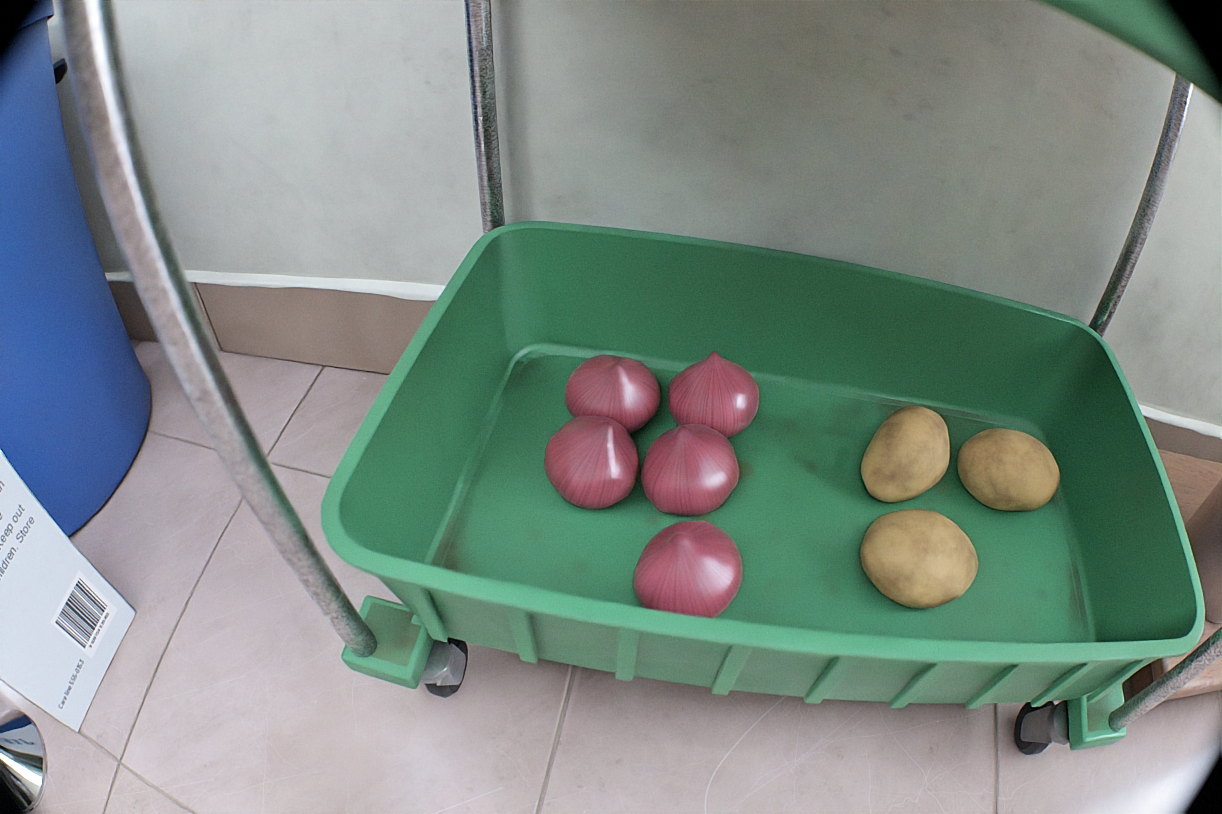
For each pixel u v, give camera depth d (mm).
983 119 321
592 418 376
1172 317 362
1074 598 324
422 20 351
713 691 276
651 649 266
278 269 532
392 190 455
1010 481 349
